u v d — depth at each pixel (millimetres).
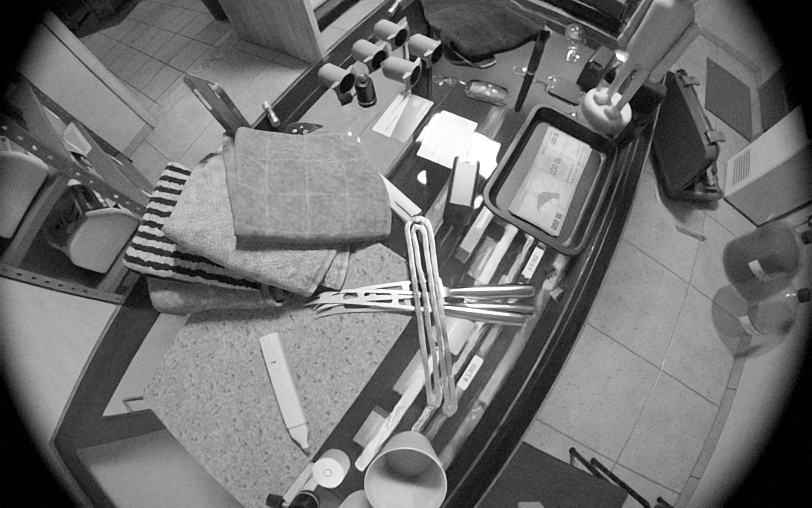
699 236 1283
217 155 350
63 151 621
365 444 759
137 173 1498
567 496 646
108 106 1391
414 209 380
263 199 328
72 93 1156
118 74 2035
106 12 2413
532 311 337
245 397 330
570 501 640
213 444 312
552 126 423
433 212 625
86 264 797
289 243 342
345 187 375
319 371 336
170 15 2248
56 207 773
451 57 433
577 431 1074
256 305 345
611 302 1229
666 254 1272
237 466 303
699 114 1007
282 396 315
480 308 335
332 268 360
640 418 1057
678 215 1328
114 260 913
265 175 344
